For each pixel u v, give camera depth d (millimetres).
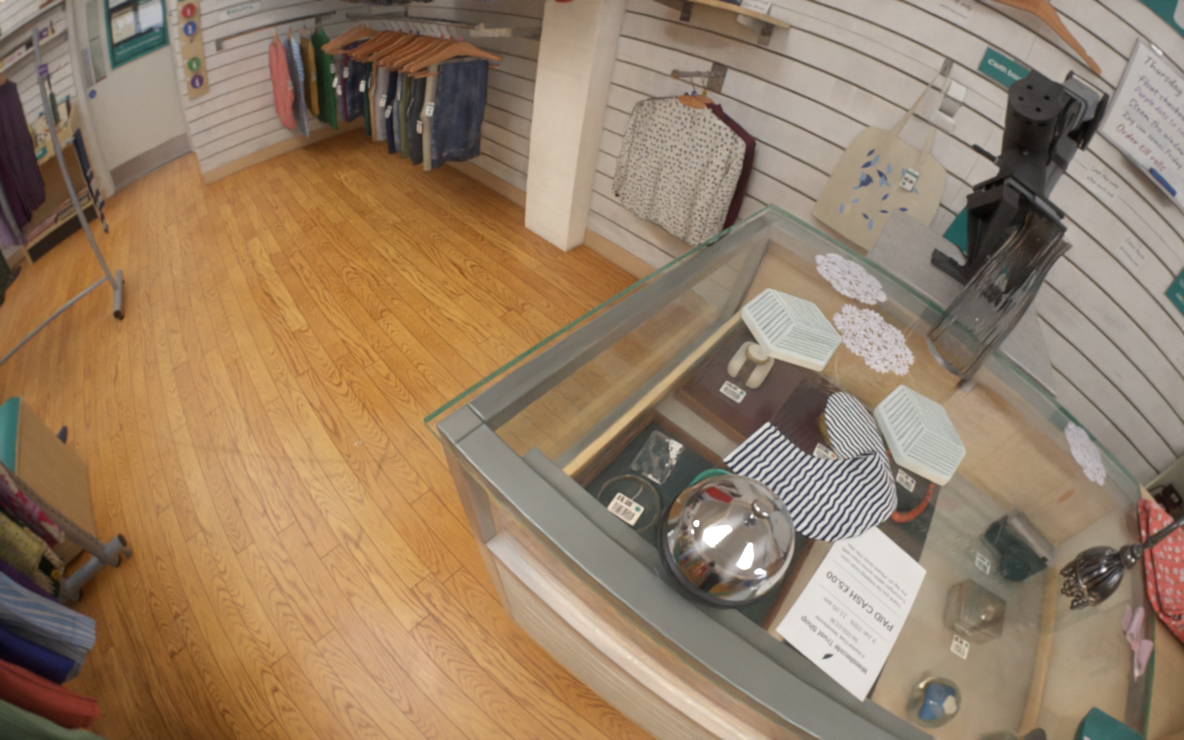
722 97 1287
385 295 1594
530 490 262
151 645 526
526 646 899
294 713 610
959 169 945
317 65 1990
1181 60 303
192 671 550
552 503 259
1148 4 293
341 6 1967
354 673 737
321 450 1106
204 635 632
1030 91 280
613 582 232
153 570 665
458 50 1363
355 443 1154
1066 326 907
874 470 278
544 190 1880
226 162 2000
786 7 988
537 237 2052
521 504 254
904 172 1028
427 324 1536
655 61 1348
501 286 1758
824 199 1224
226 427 1045
